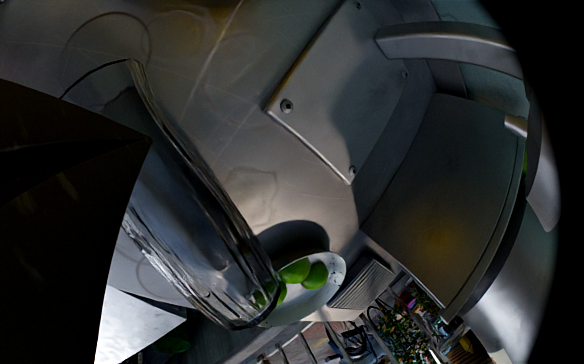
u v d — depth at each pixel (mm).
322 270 240
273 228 205
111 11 73
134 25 86
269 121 149
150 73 110
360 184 207
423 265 148
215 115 138
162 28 94
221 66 120
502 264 65
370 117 155
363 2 92
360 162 179
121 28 84
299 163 175
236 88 131
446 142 145
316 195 198
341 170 178
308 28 111
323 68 124
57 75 85
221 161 157
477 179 102
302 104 138
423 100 166
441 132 153
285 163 172
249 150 158
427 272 141
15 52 51
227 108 137
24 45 53
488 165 86
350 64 124
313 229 221
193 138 143
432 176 163
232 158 158
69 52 79
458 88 114
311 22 108
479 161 98
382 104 150
